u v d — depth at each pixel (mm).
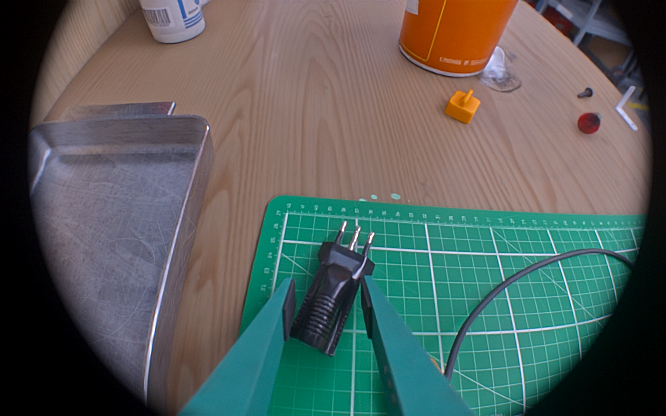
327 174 220
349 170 224
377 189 214
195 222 177
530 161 243
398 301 160
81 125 199
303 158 229
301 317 138
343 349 142
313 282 151
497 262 178
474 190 219
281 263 170
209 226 186
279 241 179
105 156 212
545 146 257
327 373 134
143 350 131
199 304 154
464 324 140
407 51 330
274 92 281
